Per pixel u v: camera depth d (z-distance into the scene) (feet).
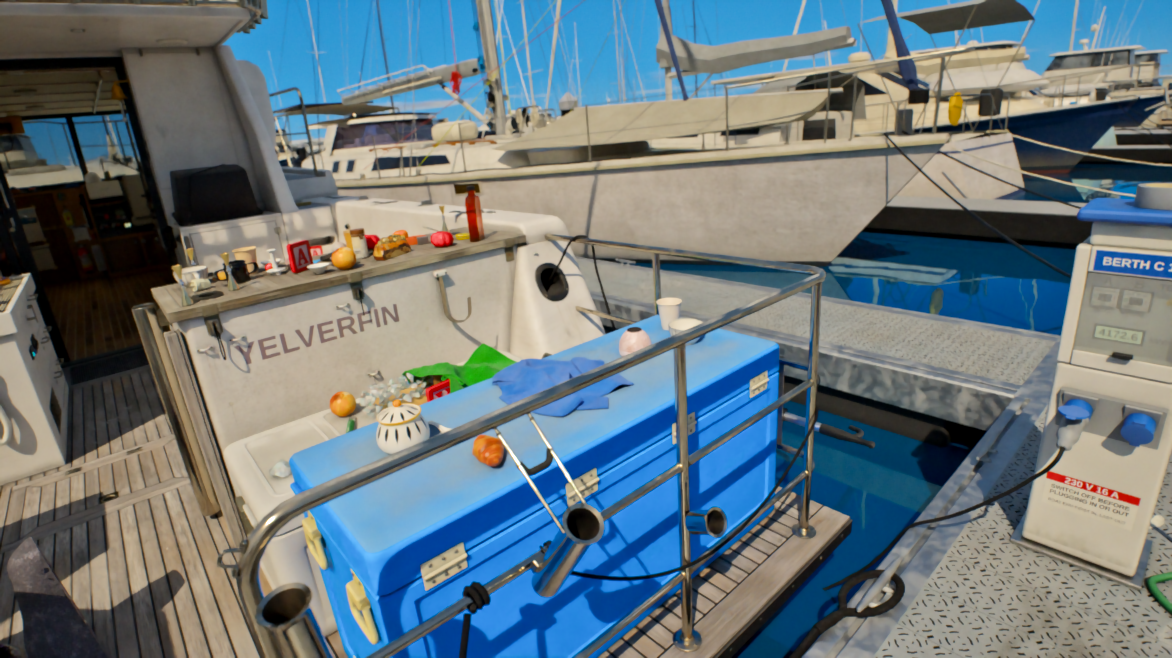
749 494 5.656
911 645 4.370
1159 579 4.616
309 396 6.283
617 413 4.375
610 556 4.398
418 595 3.277
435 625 2.890
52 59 11.475
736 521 5.588
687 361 5.215
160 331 5.980
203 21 10.549
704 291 14.168
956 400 8.572
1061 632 4.321
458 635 3.552
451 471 3.784
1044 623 4.415
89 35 10.501
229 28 11.351
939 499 5.993
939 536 5.472
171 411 6.160
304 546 4.624
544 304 7.676
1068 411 4.456
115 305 18.060
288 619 2.298
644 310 13.169
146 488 7.431
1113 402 4.441
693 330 3.855
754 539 5.682
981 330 10.318
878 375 9.404
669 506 4.789
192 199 12.205
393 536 3.190
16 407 7.689
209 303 5.453
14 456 7.761
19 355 7.618
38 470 7.969
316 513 3.829
